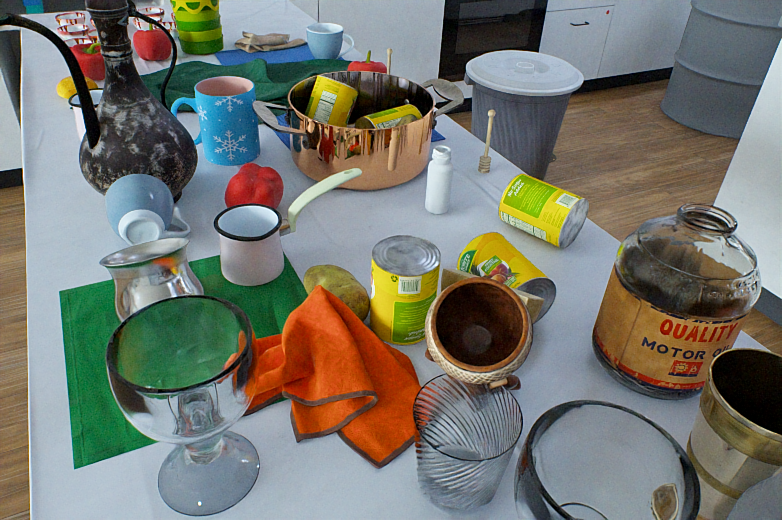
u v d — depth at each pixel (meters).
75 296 0.736
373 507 0.527
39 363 0.647
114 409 0.601
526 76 2.256
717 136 3.116
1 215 2.252
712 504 0.485
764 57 2.867
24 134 1.082
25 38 1.537
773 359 0.478
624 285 0.605
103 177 0.825
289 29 1.699
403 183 0.994
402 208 0.937
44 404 0.603
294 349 0.635
